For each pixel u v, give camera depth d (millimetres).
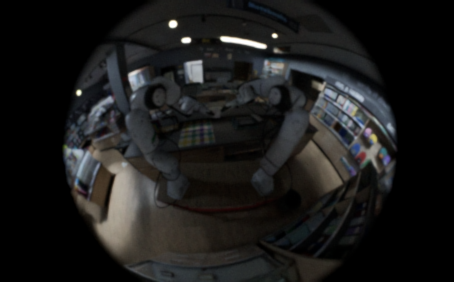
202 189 645
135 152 746
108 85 1463
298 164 1848
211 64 3768
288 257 258
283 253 325
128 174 1275
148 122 282
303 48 1417
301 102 301
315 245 234
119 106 1341
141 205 949
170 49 2476
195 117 1214
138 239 473
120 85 1011
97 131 1159
